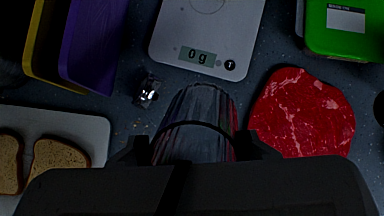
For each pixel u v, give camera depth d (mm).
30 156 515
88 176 174
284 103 479
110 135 512
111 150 515
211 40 494
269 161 179
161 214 132
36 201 154
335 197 150
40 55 305
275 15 506
